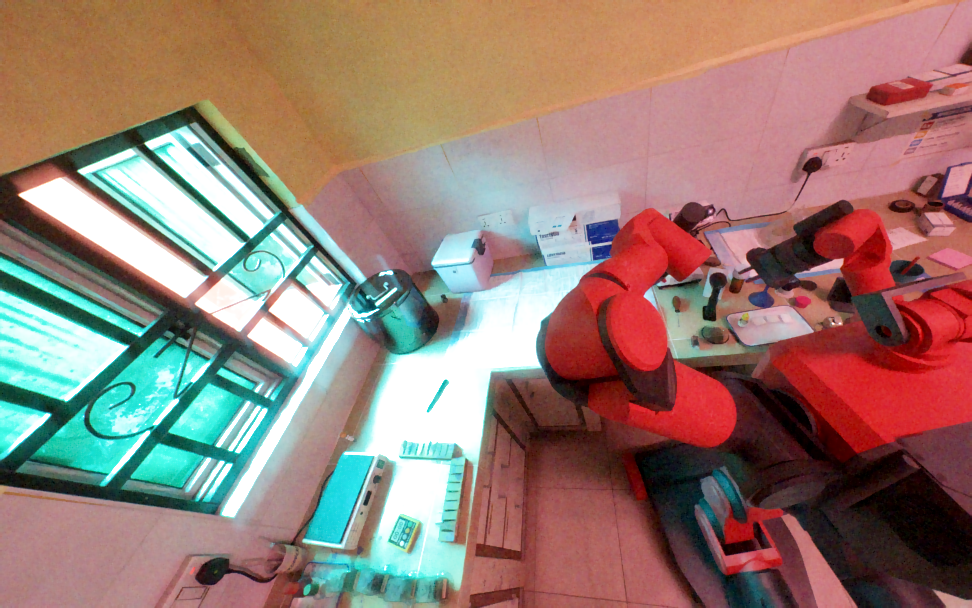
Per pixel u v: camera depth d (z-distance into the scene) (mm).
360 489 906
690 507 1261
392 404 1171
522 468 1556
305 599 812
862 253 650
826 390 385
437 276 1674
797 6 858
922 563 336
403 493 933
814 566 1173
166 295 781
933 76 894
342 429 1151
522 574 1343
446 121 1148
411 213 1459
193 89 845
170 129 833
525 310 1316
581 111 1083
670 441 1587
